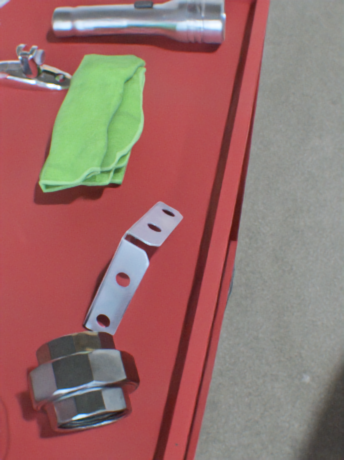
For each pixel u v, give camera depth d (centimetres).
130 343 40.5
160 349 40.2
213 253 40.9
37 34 54.2
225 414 114.6
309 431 112.0
